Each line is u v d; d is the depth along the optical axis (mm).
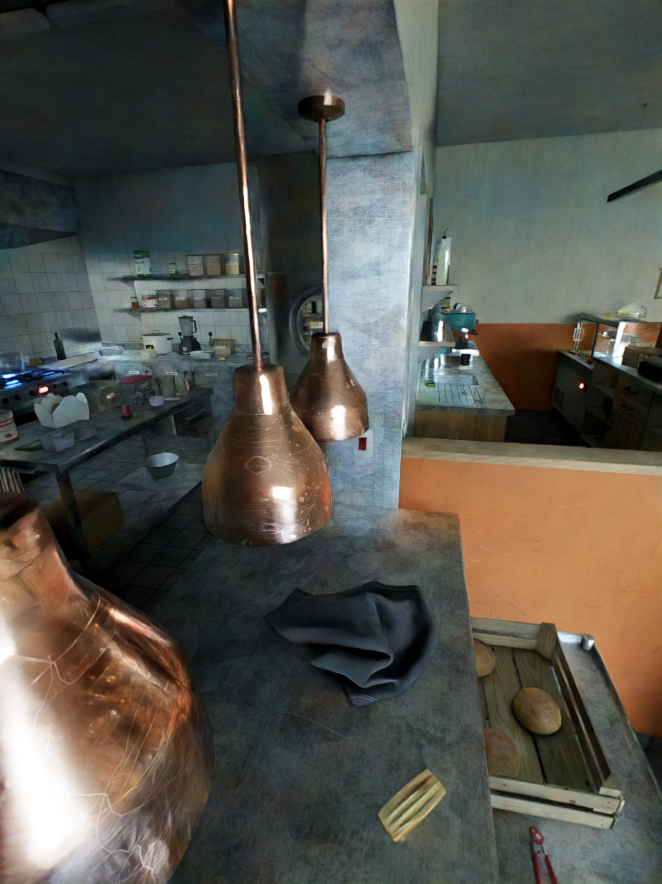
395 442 1236
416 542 1152
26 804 176
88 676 203
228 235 4529
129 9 1725
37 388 3748
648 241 4695
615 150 4477
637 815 707
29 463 1961
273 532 501
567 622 1457
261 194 1480
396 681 729
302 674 771
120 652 222
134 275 4916
